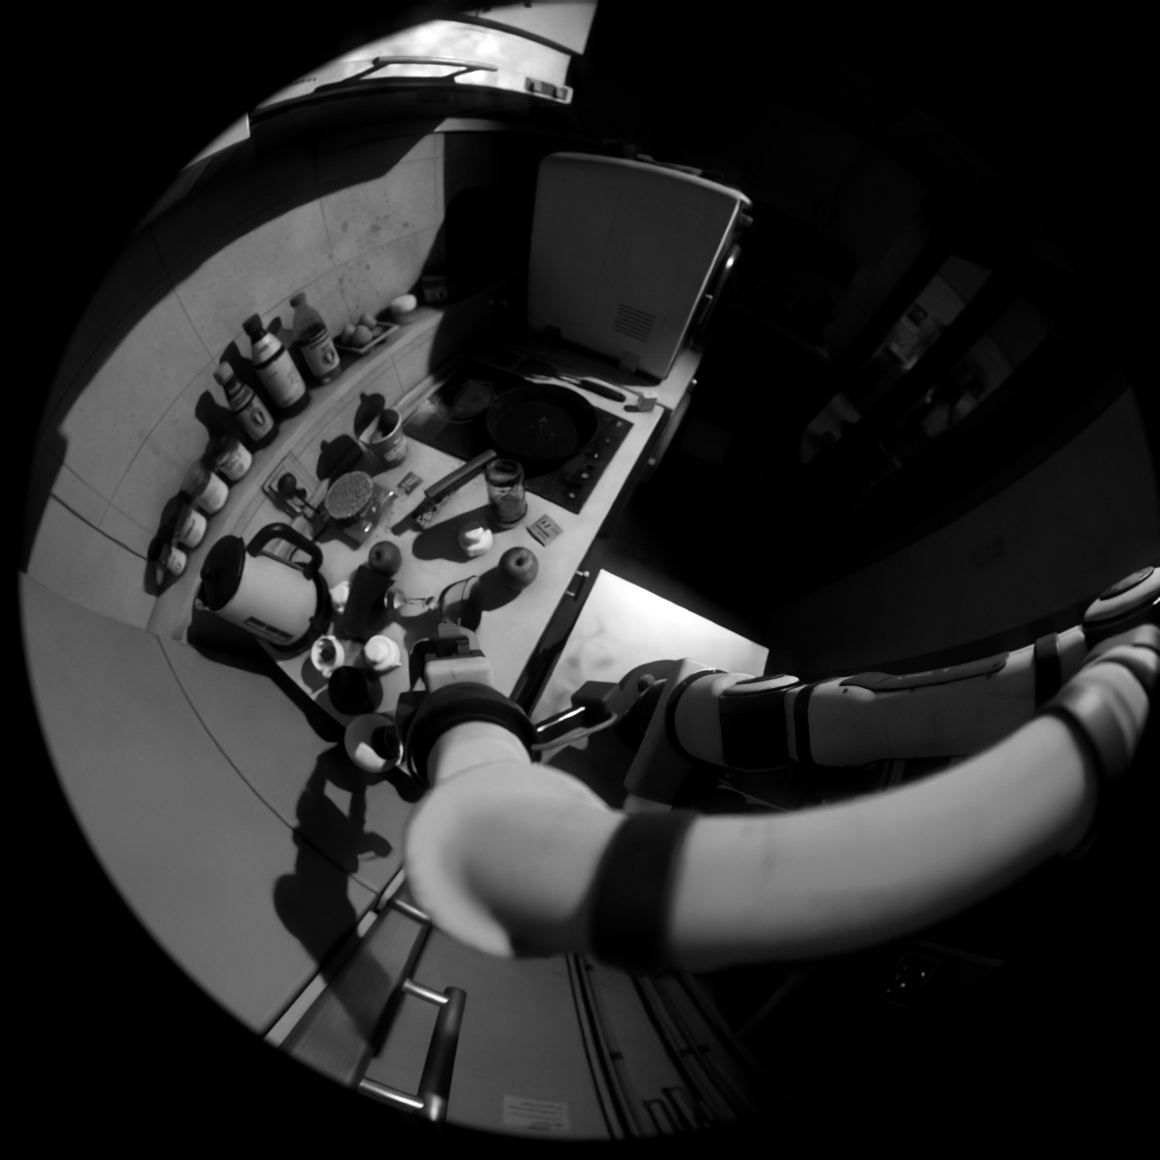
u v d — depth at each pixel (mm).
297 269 239
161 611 226
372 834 270
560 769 462
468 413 666
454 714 137
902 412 996
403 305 480
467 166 320
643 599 587
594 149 523
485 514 592
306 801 236
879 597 808
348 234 270
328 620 470
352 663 455
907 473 819
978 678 77
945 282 1118
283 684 465
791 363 1430
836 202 563
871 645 765
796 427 2276
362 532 525
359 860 207
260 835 129
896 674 696
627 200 382
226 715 234
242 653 425
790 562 1618
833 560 1361
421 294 564
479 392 695
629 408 755
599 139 449
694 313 603
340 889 146
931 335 1837
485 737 117
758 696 230
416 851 55
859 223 594
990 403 392
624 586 589
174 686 164
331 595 486
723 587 1613
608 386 775
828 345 1544
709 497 1804
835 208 600
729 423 2099
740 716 236
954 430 576
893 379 2191
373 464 591
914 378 821
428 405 661
